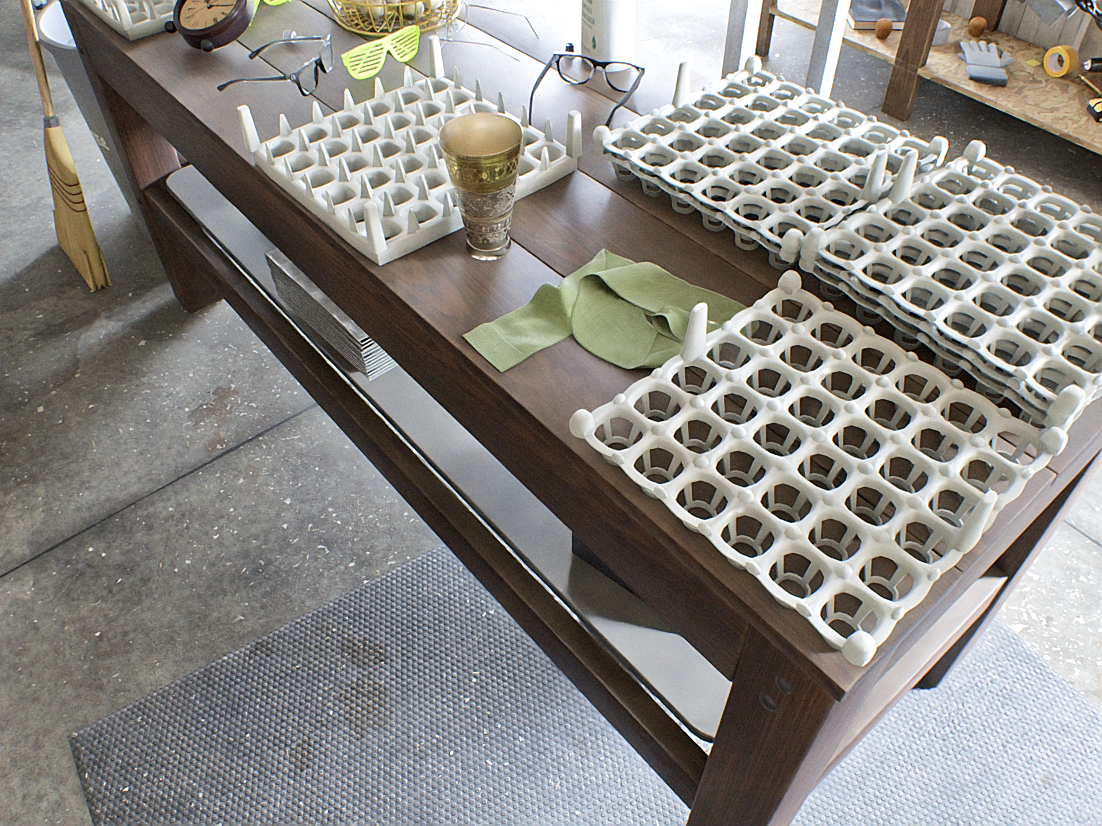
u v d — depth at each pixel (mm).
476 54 1367
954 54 2653
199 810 1314
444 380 983
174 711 1423
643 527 775
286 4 1518
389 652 1496
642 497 773
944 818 1295
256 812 1312
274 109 1256
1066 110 2418
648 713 1061
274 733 1398
